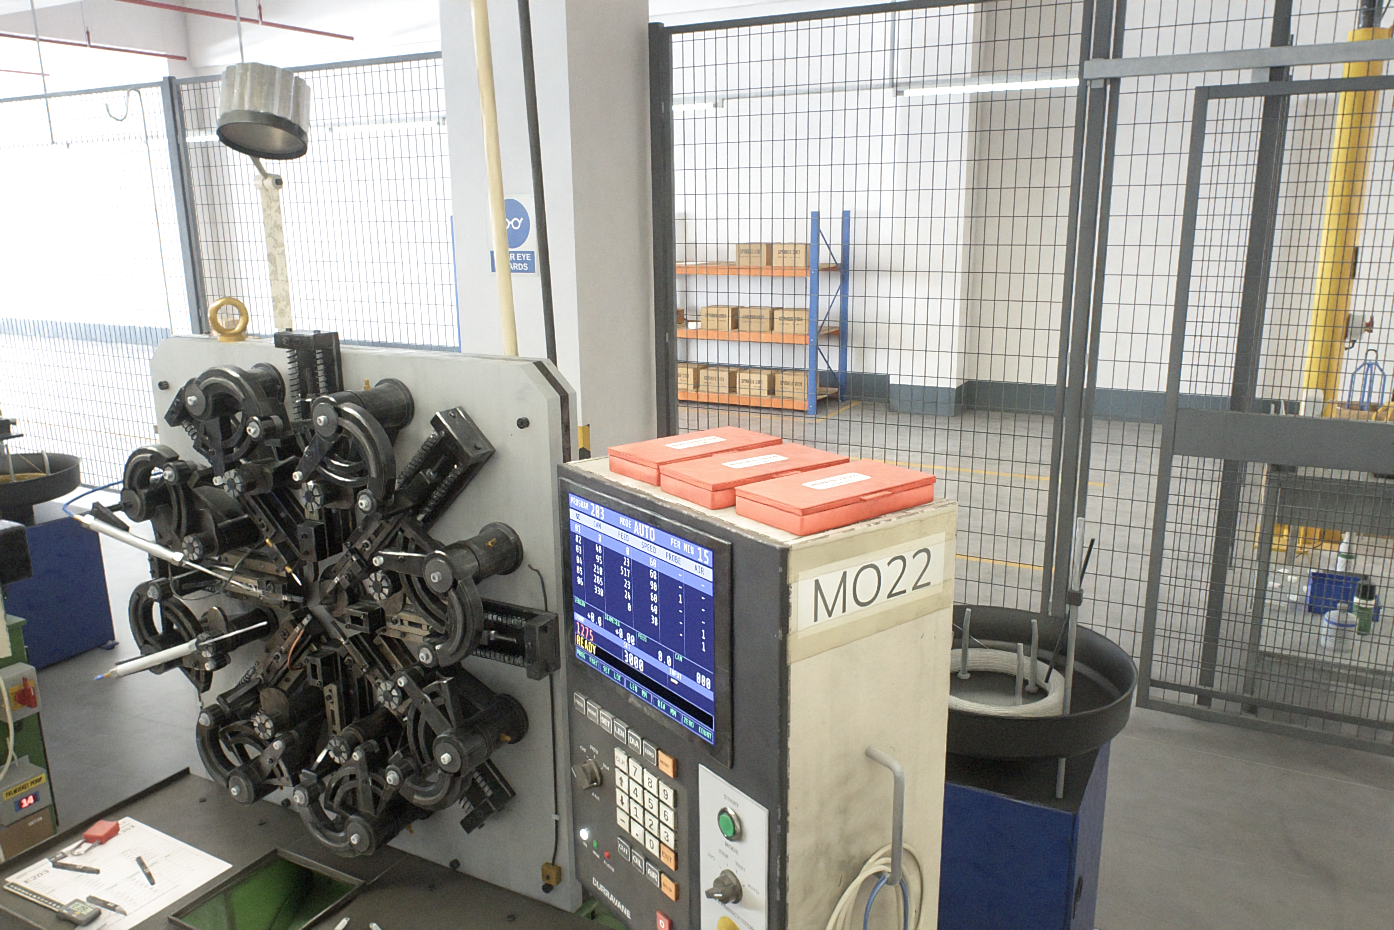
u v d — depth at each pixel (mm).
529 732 1595
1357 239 5350
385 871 1738
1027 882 2256
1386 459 3315
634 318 4495
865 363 10113
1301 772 3491
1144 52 8415
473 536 1563
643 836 1307
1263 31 8004
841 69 9608
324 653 1696
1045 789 2260
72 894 1689
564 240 4076
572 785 1461
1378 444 3317
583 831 1450
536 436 1464
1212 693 3799
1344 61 3143
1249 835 3149
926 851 1245
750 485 1118
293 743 1727
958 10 8623
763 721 1076
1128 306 8880
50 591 4379
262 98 1543
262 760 1748
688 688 1171
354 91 12427
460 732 1499
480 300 4339
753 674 1077
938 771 1229
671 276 4491
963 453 8011
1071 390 3794
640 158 4405
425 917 1623
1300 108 7997
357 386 1611
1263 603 3661
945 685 1206
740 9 9943
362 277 13014
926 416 9426
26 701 2816
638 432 4623
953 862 2331
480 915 1626
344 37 11750
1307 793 3367
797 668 1055
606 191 4210
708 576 1106
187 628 1776
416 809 1702
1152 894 2887
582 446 4245
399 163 12337
